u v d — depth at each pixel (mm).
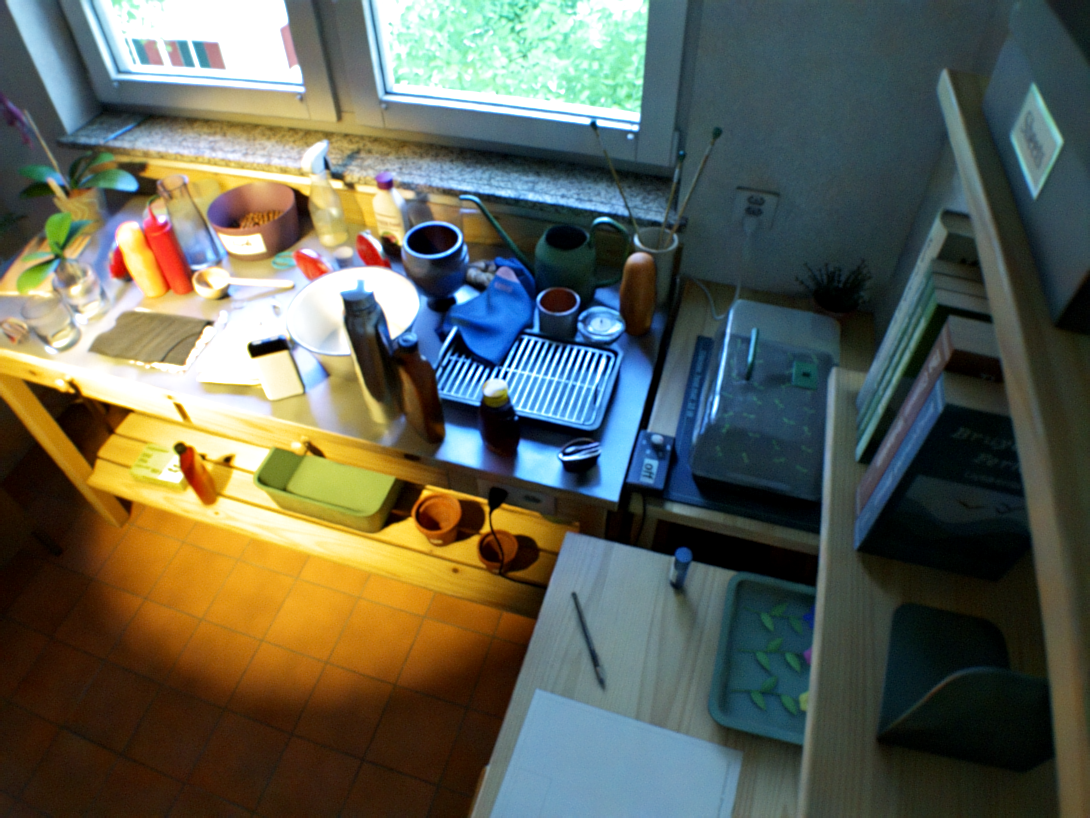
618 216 1429
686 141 1299
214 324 1436
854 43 1080
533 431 1239
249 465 1967
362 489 1908
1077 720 189
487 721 1733
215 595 1961
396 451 1222
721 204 1375
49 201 1959
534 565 1756
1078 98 292
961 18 998
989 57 964
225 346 1359
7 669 1799
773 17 1090
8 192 1983
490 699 1770
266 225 1512
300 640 1875
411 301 1347
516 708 964
